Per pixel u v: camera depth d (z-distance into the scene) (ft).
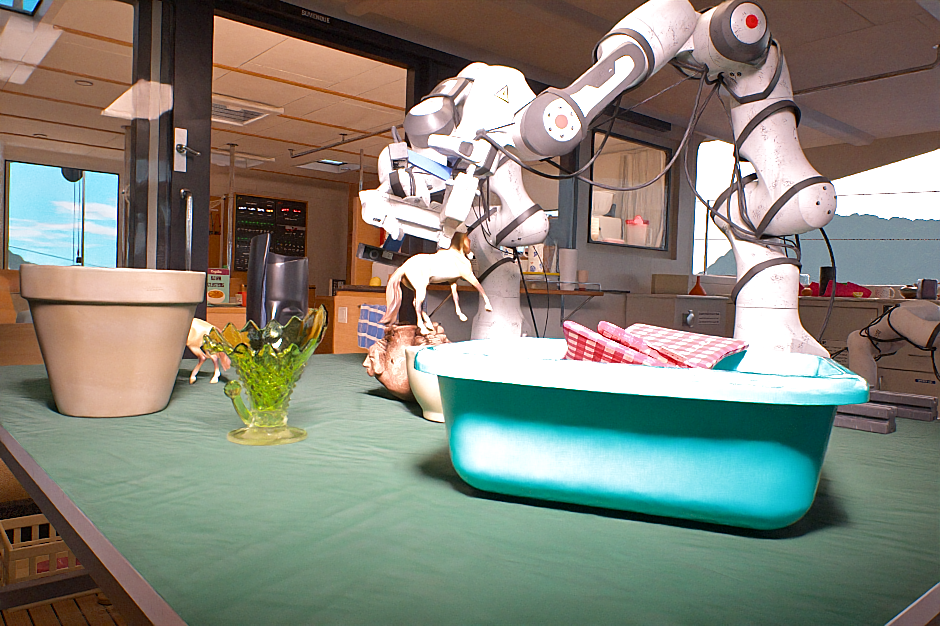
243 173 23.154
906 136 15.274
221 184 23.540
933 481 2.616
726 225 4.520
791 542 1.894
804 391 1.710
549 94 3.658
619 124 13.715
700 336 2.685
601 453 1.983
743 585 1.595
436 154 4.503
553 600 1.482
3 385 4.136
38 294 3.094
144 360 3.271
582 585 1.564
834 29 9.574
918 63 10.791
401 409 3.785
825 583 1.623
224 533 1.812
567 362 1.931
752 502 1.858
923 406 4.006
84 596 6.543
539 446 2.046
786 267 4.249
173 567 1.585
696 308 13.538
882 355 8.813
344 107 14.235
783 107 4.131
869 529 2.027
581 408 1.981
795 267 4.296
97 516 1.908
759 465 1.835
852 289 14.423
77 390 3.203
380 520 1.956
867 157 15.876
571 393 1.983
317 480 2.339
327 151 18.907
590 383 1.882
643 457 1.941
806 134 15.557
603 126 13.493
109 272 3.081
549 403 2.012
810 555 1.801
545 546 1.799
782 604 1.502
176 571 1.564
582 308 13.120
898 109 13.338
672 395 1.808
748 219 4.331
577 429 1.996
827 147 16.551
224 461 2.546
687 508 1.933
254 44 10.690
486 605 1.448
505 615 1.406
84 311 3.101
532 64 11.469
